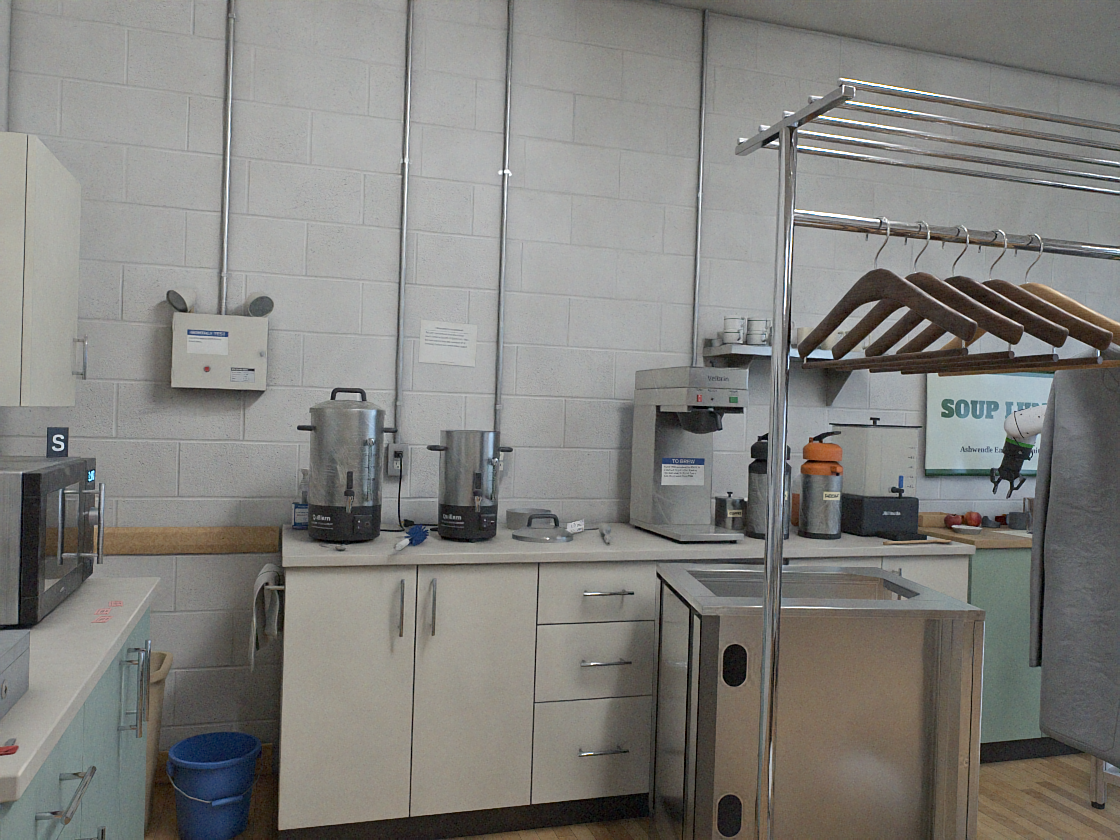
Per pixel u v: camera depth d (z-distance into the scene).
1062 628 1.722
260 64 3.129
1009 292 1.419
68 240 2.487
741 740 2.250
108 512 3.013
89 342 2.986
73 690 1.286
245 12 3.111
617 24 3.519
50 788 1.219
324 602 2.548
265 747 3.163
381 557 2.573
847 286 3.854
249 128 3.122
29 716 1.175
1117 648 1.636
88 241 2.979
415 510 3.320
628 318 3.557
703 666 2.136
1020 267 4.128
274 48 3.142
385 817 2.611
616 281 3.539
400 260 3.286
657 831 2.605
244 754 2.855
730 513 3.406
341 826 2.643
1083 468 1.707
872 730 2.274
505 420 3.415
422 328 3.314
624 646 2.824
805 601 2.217
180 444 3.075
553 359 3.467
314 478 2.749
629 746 2.836
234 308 3.119
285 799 2.526
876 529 3.355
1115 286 4.298
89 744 1.469
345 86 3.216
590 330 3.510
